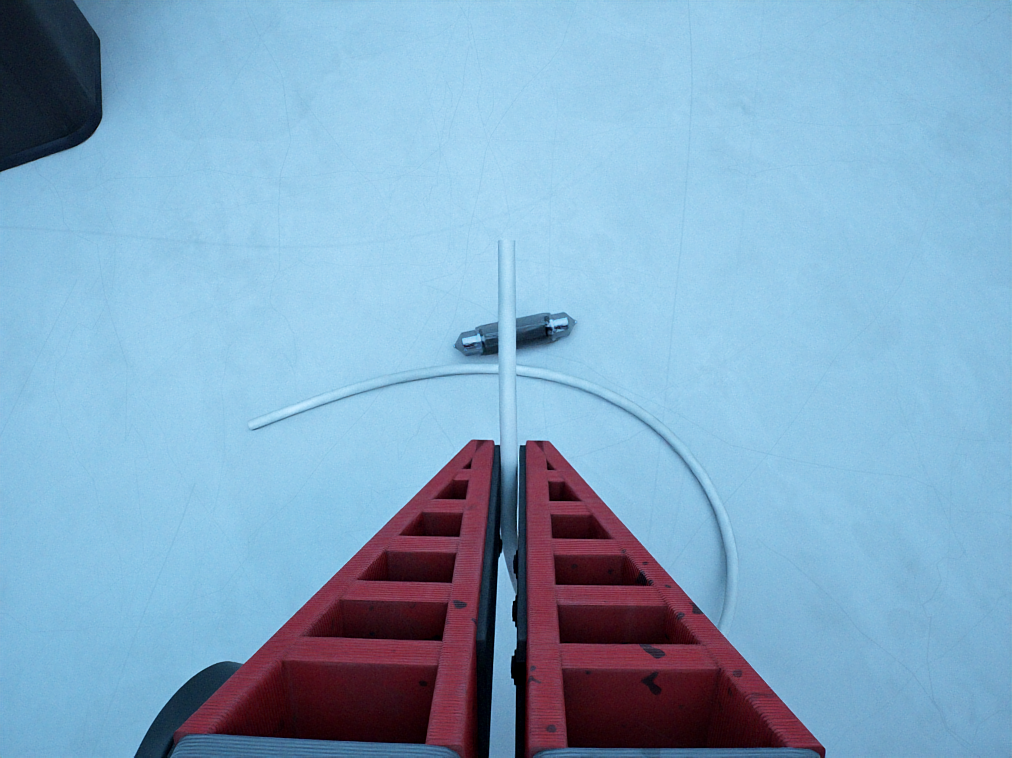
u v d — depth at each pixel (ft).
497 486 0.367
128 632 0.598
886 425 0.634
